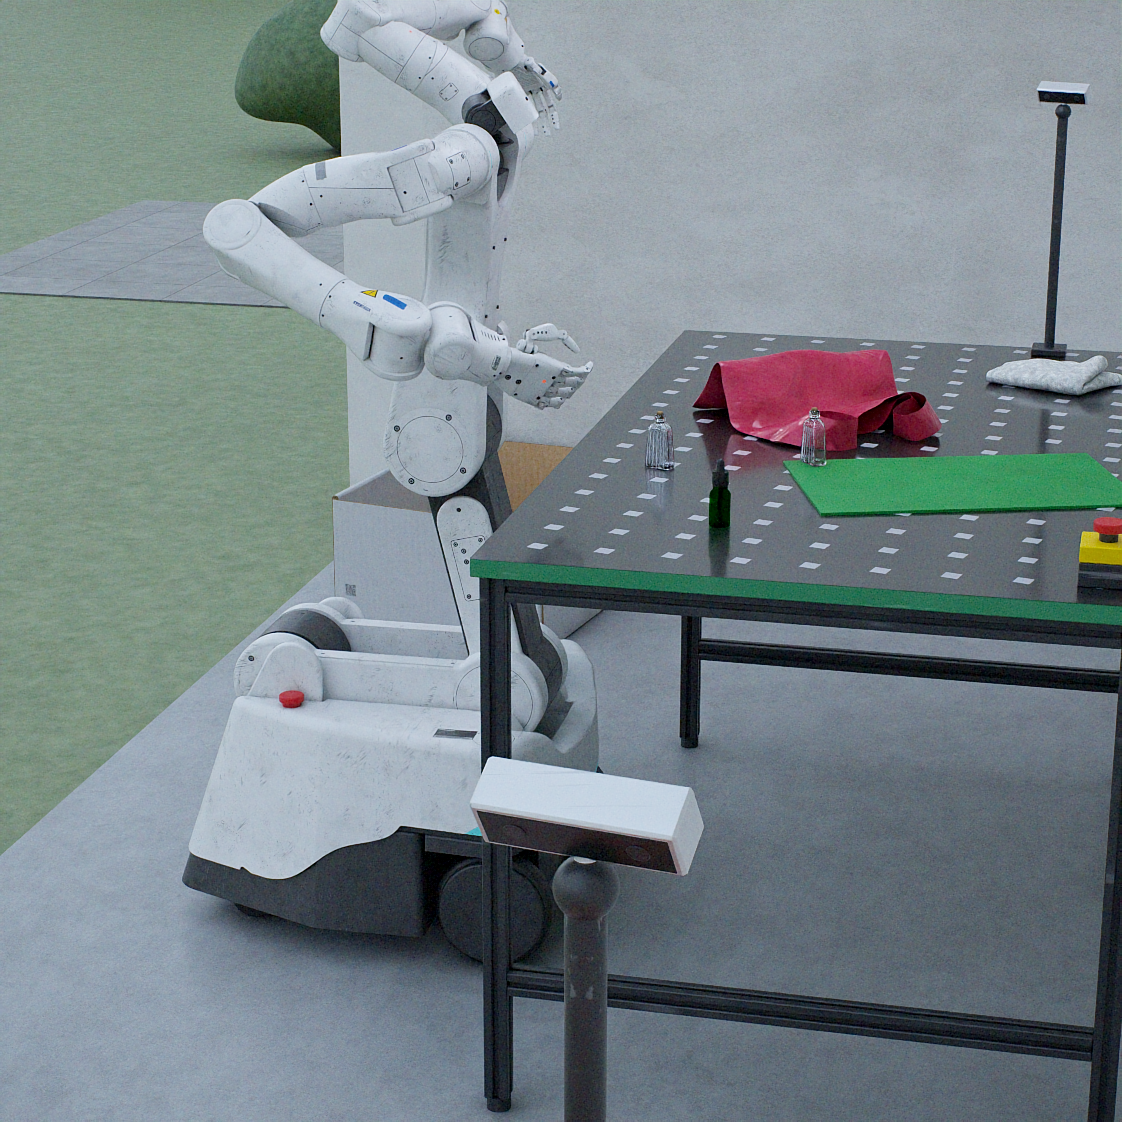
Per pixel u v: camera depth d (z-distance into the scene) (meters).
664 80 5.602
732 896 4.171
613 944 3.997
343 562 5.450
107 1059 3.634
